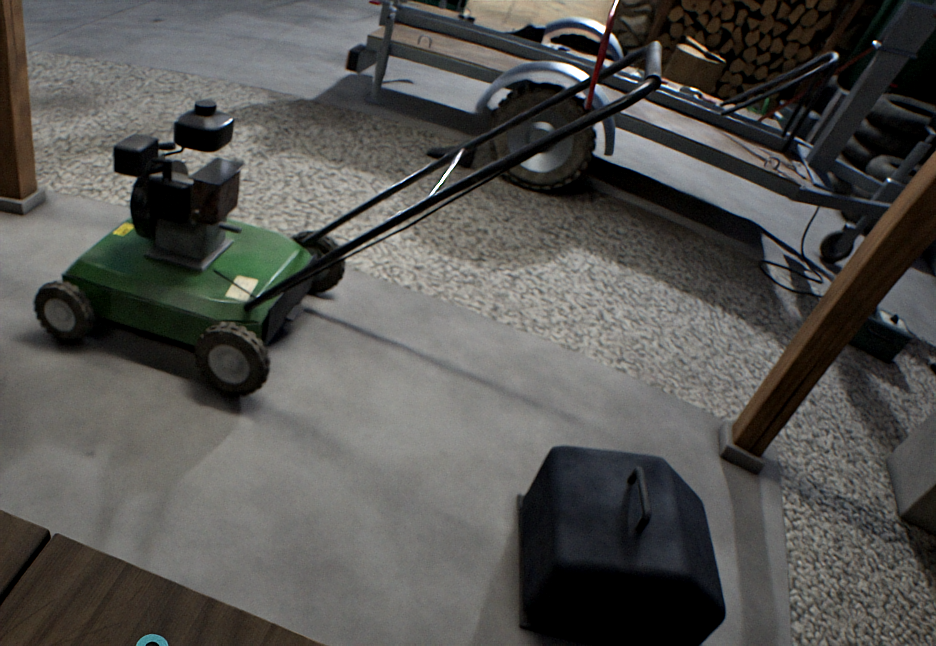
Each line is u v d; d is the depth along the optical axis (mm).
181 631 503
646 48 1192
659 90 2794
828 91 4000
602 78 1286
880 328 2445
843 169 2806
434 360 2009
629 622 1457
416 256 2336
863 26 3882
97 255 1790
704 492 1861
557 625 1538
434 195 1305
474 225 2537
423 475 1749
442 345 2055
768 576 1722
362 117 3079
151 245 1836
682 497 1474
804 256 2892
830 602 1708
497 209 2654
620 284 2451
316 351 1968
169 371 1860
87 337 1912
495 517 1702
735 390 2180
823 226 3324
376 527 1642
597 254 2563
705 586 1362
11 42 1795
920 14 2204
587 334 2210
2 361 1831
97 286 1774
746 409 1891
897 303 2912
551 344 2141
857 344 2537
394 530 1643
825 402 2255
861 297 1448
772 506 1878
